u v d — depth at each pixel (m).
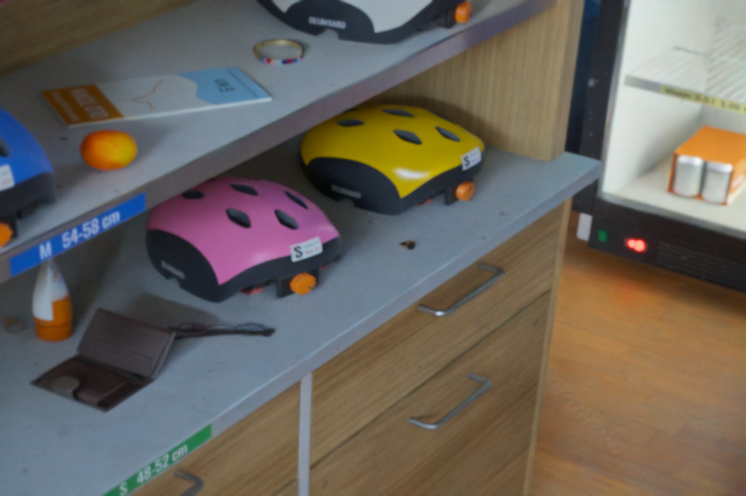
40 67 1.779
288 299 1.865
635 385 3.175
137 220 2.026
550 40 2.112
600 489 2.872
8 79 1.746
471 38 1.929
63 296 1.737
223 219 1.832
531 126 2.197
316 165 2.086
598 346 3.299
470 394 2.253
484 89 2.208
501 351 2.283
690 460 2.959
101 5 1.844
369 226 2.032
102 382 1.683
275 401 1.806
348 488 2.050
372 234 2.013
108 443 1.604
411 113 2.079
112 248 1.959
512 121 2.210
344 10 1.859
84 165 1.564
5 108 1.678
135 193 1.511
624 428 3.043
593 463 2.941
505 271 2.184
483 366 2.251
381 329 1.950
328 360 1.870
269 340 1.785
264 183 1.896
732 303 3.472
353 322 1.824
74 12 1.812
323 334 1.799
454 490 2.345
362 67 1.809
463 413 2.259
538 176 2.175
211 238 1.827
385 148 2.035
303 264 1.833
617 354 3.274
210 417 1.650
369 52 1.849
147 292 1.869
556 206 2.239
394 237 2.008
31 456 1.581
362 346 1.926
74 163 1.568
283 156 2.205
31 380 1.699
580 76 3.880
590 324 3.375
